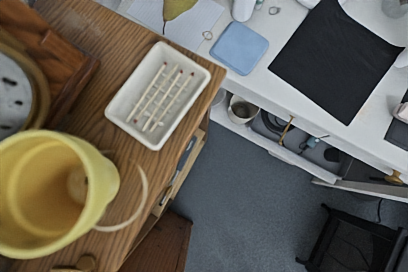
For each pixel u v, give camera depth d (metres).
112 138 0.268
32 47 0.186
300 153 0.932
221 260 1.101
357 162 1.137
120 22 0.285
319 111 0.413
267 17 0.435
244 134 0.957
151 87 0.269
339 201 1.131
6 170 0.187
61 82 0.234
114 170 0.244
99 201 0.175
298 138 0.950
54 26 0.285
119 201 0.259
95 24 0.285
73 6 0.288
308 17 0.431
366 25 0.432
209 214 1.128
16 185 0.195
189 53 0.280
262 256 1.102
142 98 0.261
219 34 0.432
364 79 0.418
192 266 1.099
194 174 1.152
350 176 1.128
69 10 0.288
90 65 0.251
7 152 0.177
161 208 0.705
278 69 0.421
